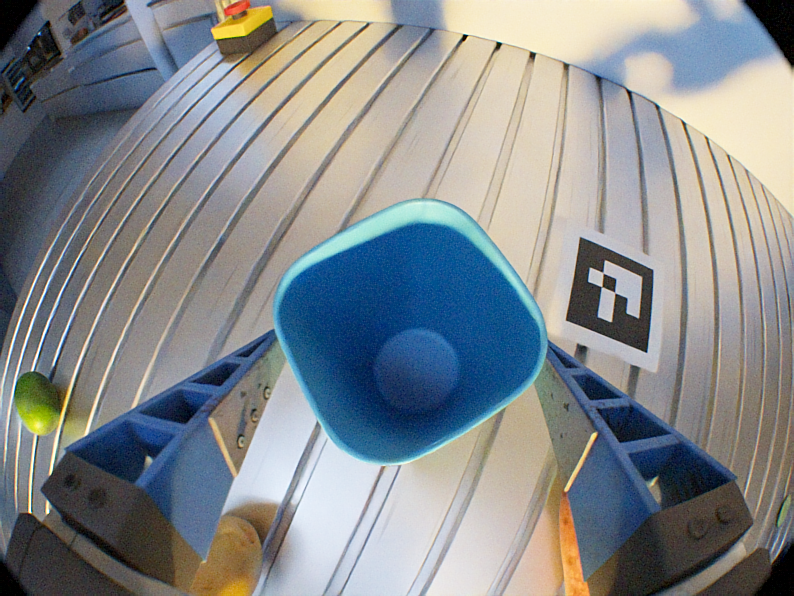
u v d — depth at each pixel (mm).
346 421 98
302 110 317
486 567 168
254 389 81
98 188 312
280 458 200
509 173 272
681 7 162
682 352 212
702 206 257
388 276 133
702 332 210
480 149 283
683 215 253
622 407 62
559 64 345
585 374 76
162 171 312
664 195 261
